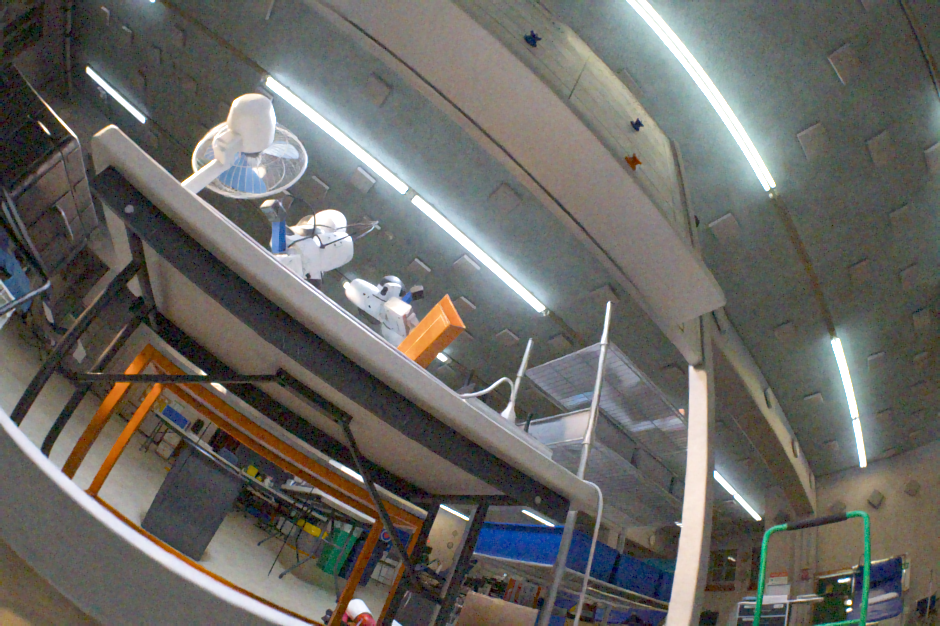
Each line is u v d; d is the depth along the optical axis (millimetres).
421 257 5436
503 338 6076
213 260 508
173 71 4060
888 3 1127
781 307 3863
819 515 5525
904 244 2523
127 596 103
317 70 3670
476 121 382
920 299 2754
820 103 2200
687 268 422
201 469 1530
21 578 264
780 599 2470
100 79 4260
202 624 119
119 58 3992
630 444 1208
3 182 362
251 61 3655
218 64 3854
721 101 2534
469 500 863
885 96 1764
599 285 4717
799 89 2223
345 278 6315
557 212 452
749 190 3108
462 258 5076
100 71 4266
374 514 1334
